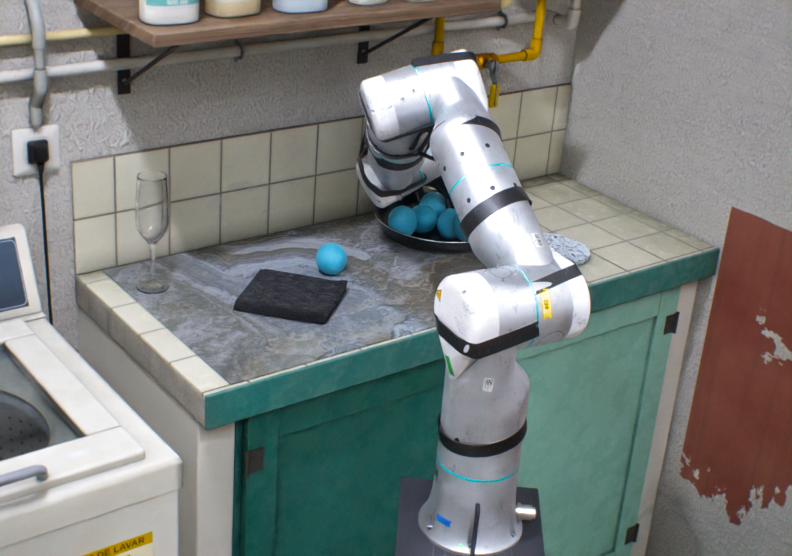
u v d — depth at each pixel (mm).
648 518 2963
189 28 1939
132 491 1738
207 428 1981
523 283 1734
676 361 2780
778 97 2464
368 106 1928
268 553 2196
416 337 2191
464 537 1850
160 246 2393
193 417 2022
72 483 1692
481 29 2692
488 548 1853
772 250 2548
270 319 2203
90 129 2224
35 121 2132
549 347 2454
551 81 2883
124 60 2185
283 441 2126
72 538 1711
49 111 2163
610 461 2751
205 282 2316
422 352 2215
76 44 2147
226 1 1998
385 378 2207
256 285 2284
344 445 2220
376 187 2278
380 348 2147
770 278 2566
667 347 2702
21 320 2061
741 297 2636
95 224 2289
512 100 2813
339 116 2549
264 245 2485
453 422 1799
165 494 1782
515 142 2870
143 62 2205
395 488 2349
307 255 2458
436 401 2325
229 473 2095
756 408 2663
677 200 2727
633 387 2696
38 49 2059
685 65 2636
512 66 2790
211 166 2394
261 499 2135
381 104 1912
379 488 2321
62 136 2196
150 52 2237
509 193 1818
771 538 2701
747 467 2715
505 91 2806
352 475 2263
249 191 2470
